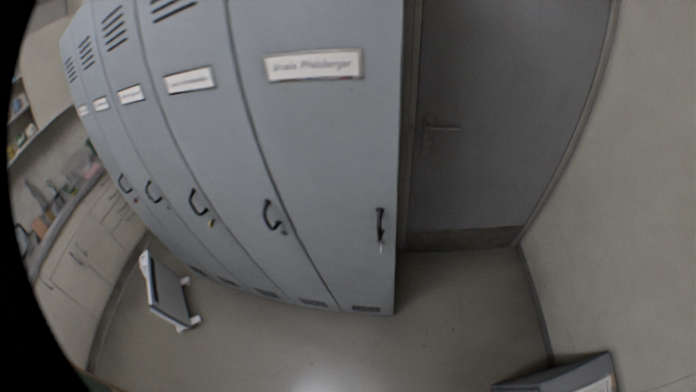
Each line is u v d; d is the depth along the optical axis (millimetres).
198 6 255
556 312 937
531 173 1134
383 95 371
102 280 559
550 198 1229
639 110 584
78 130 665
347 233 601
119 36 238
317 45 320
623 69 646
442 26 734
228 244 714
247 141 425
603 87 788
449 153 1059
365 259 690
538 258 1261
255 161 457
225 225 629
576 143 1005
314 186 496
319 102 378
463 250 1587
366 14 295
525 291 1268
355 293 899
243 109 381
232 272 914
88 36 192
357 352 981
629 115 642
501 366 870
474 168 1112
